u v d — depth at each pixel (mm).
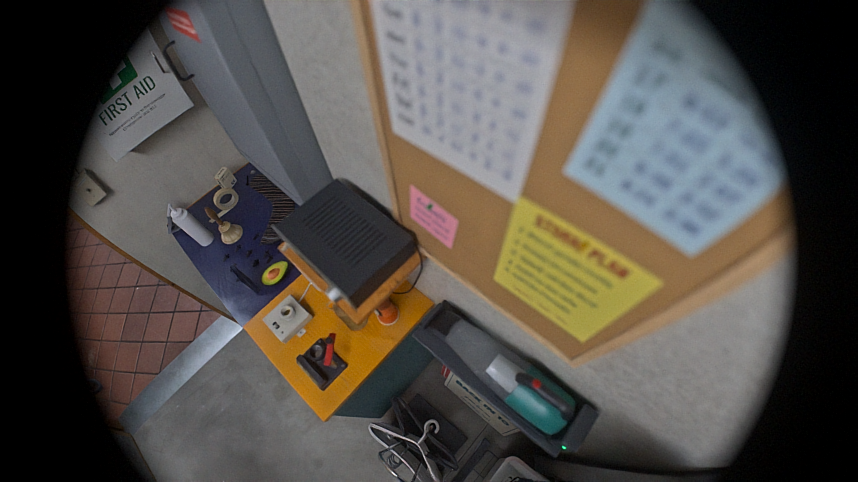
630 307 346
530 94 251
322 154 717
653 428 540
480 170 363
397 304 961
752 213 187
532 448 1520
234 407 1634
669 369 391
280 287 995
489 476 1279
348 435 1571
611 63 192
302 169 698
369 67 357
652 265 285
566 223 328
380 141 464
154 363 1746
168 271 1276
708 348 315
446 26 255
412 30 282
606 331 415
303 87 549
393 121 413
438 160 408
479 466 1490
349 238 619
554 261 388
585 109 228
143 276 2037
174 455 1498
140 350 1785
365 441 1557
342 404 846
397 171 507
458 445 1515
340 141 606
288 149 637
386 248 605
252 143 702
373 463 1507
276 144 608
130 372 1715
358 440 1559
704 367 338
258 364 1749
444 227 529
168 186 1081
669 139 198
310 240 619
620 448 744
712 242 225
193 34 453
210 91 643
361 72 404
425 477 1283
